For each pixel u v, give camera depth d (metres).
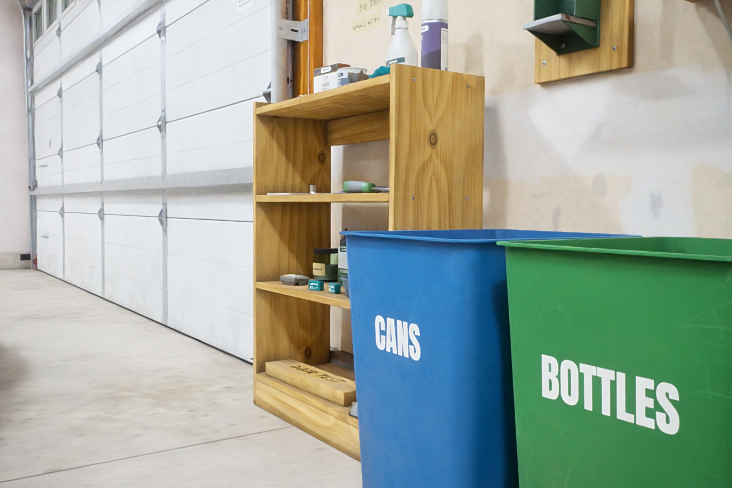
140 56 3.722
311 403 1.864
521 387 1.000
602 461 0.894
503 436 1.158
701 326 0.770
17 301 4.398
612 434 0.878
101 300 4.473
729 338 0.746
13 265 6.523
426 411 1.185
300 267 2.215
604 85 1.437
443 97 1.604
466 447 1.126
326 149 2.247
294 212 2.193
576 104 1.497
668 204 1.326
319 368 2.213
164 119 3.408
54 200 5.723
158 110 3.495
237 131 2.720
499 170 1.689
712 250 1.198
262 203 2.130
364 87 1.622
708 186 1.261
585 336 0.900
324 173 2.247
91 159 4.656
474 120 1.660
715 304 0.754
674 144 1.313
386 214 2.076
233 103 2.749
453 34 1.813
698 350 0.775
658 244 1.243
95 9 4.471
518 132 1.635
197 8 3.037
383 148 2.080
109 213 4.321
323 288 1.915
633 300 0.838
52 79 5.619
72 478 1.568
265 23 2.501
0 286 5.187
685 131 1.294
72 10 5.008
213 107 2.911
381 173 2.091
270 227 2.149
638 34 1.370
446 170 1.619
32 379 2.449
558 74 1.509
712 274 0.755
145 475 1.589
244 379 2.472
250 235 2.650
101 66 4.379
